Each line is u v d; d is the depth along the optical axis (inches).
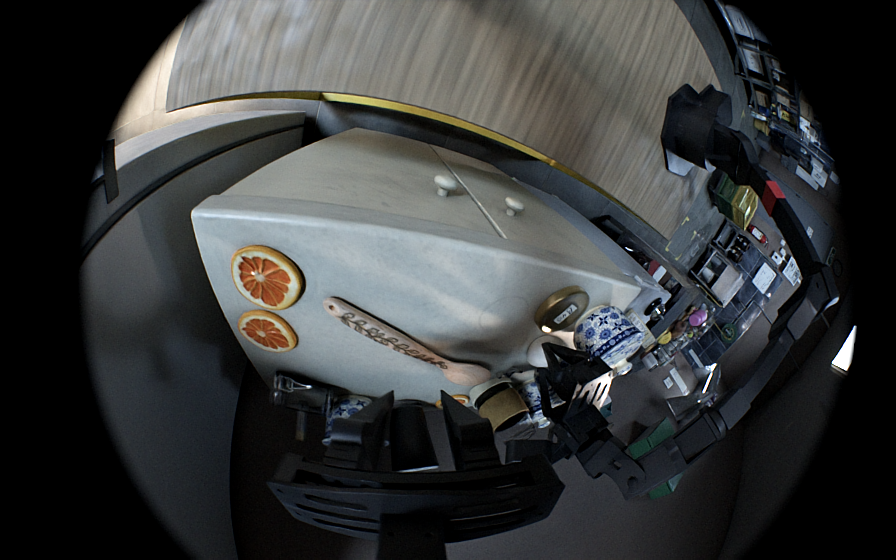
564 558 13.38
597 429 7.43
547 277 9.48
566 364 13.87
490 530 3.00
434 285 8.12
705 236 83.98
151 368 3.70
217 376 11.96
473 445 4.20
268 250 5.08
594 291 11.44
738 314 76.49
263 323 6.79
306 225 5.27
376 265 6.88
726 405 3.82
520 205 12.28
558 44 6.15
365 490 2.43
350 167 10.23
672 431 29.42
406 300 8.27
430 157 20.26
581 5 4.23
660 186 13.59
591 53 6.42
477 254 7.66
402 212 7.90
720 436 3.47
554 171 43.72
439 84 7.13
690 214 66.35
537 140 9.87
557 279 9.77
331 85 5.81
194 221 3.43
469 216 10.09
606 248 25.91
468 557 13.06
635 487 4.57
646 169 12.22
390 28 4.74
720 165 8.23
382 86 6.58
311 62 4.69
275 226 4.89
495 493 2.75
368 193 8.24
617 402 39.22
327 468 3.02
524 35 5.81
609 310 11.62
